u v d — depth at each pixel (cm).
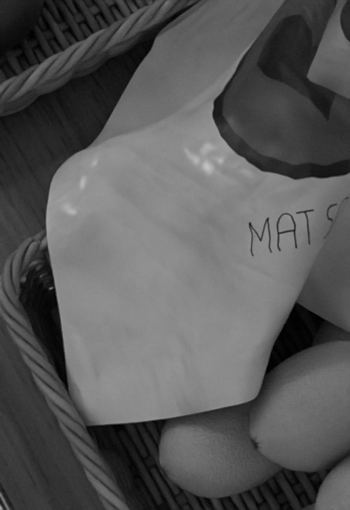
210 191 62.2
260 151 61.0
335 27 73.4
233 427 64.3
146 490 69.3
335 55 72.0
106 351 66.4
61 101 75.7
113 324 66.4
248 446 64.3
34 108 75.6
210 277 62.9
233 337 61.3
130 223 66.4
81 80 76.0
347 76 69.0
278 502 69.1
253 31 74.9
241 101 62.2
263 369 60.9
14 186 74.3
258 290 60.5
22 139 75.1
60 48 76.0
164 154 64.3
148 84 73.9
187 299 64.1
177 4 70.5
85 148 74.9
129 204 66.2
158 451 69.7
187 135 63.8
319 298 67.1
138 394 65.7
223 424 64.4
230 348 61.3
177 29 72.8
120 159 66.3
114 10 76.7
